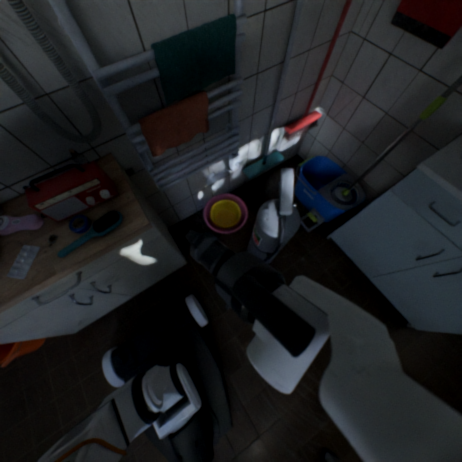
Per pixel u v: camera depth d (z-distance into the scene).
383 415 0.123
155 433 0.961
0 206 0.723
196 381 1.036
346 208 1.300
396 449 0.111
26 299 0.684
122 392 0.573
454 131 0.884
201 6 0.607
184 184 1.246
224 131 1.077
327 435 1.067
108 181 0.678
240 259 0.303
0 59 0.476
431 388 1.130
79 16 0.491
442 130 0.915
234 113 0.918
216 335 1.266
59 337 1.291
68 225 0.685
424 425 0.111
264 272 0.273
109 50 0.570
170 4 0.565
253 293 0.227
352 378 0.145
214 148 0.998
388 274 1.141
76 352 1.254
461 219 0.718
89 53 0.496
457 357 1.182
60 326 1.021
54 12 0.466
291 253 1.457
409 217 0.873
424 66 0.860
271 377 0.212
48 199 0.595
